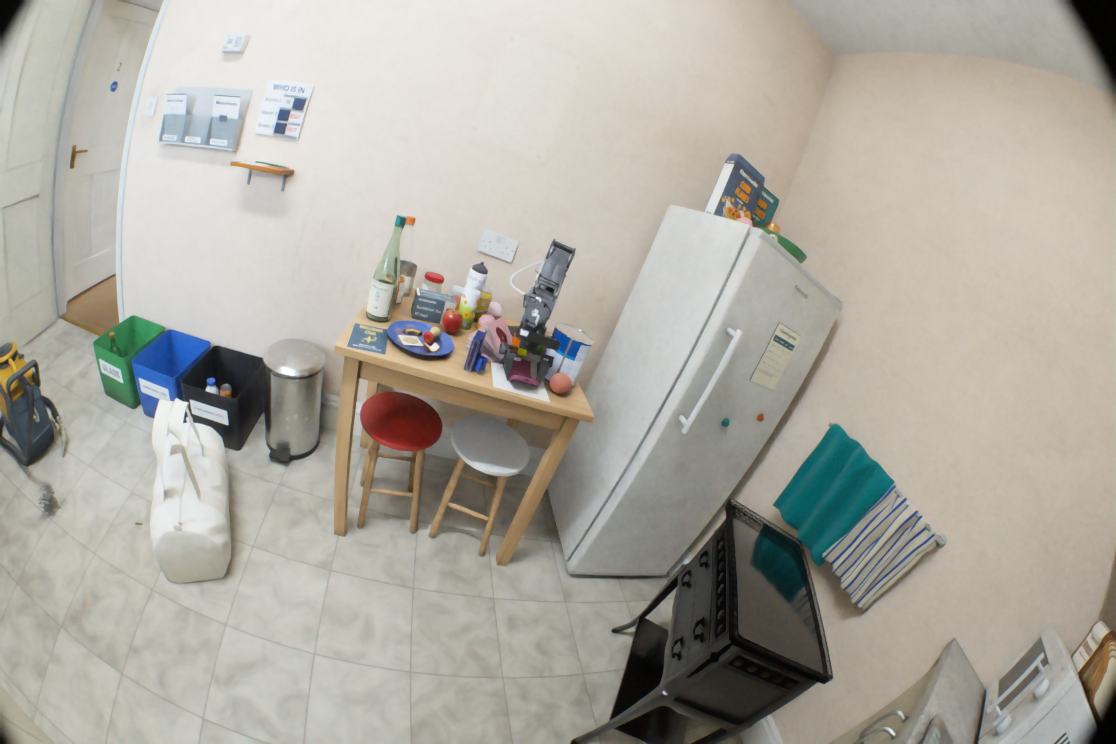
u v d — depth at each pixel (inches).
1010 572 12.96
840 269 45.34
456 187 48.75
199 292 44.76
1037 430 13.45
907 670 20.82
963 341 24.86
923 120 27.00
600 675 43.37
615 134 48.65
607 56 42.17
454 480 49.31
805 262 52.50
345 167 43.42
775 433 53.43
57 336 29.61
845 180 44.11
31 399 13.04
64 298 33.09
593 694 40.40
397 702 30.71
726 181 45.79
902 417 32.76
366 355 33.53
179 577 25.43
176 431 25.81
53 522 14.38
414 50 37.20
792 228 55.86
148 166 30.48
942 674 12.24
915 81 26.20
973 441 22.17
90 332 38.45
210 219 40.02
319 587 37.90
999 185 16.75
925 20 16.23
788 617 25.05
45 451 17.81
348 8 30.90
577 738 33.23
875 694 23.16
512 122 45.53
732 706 24.05
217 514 30.61
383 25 33.96
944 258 27.47
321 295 51.64
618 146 49.66
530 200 51.77
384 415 45.55
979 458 20.96
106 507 23.63
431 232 51.20
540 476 46.52
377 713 28.51
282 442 49.73
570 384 42.64
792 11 37.57
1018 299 16.56
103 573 17.93
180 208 36.90
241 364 51.60
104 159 34.83
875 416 36.85
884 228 37.20
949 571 21.03
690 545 64.82
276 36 29.45
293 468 50.74
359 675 31.32
